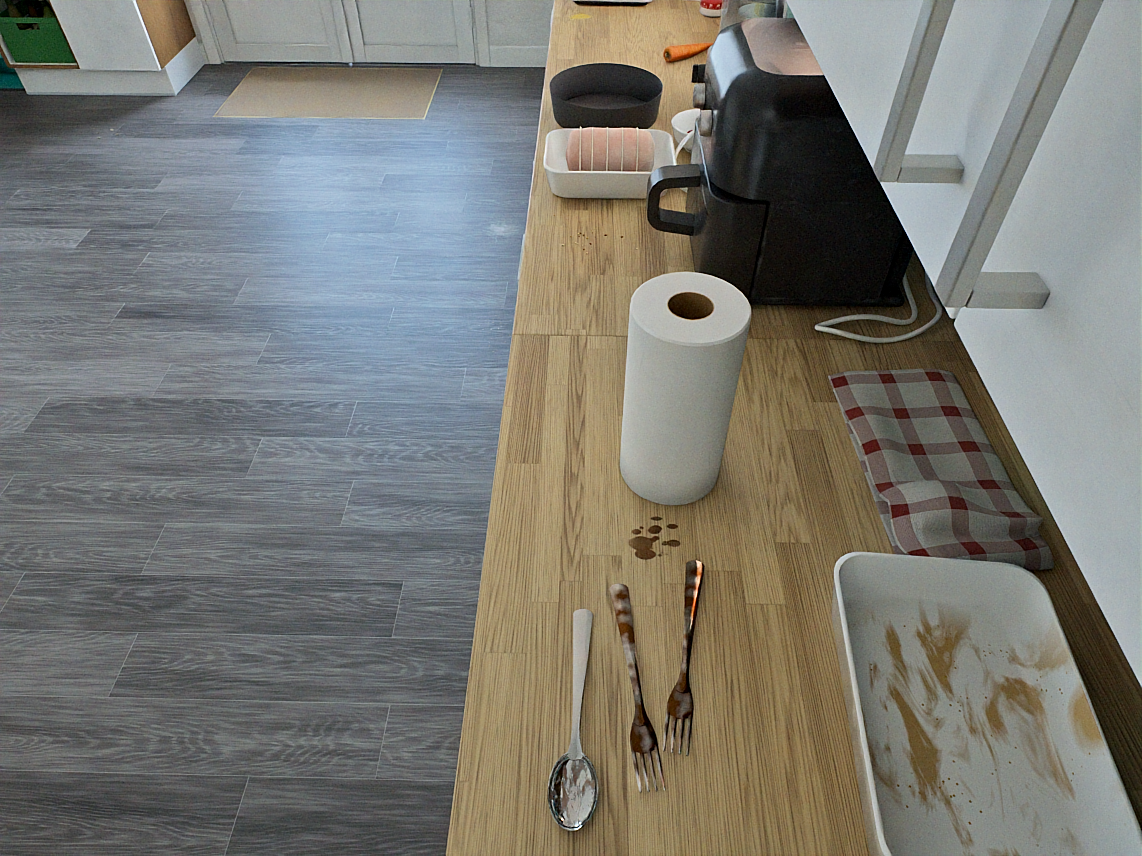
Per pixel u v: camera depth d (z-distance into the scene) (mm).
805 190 931
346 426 2167
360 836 1423
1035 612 691
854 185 925
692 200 1130
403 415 2198
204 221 2935
